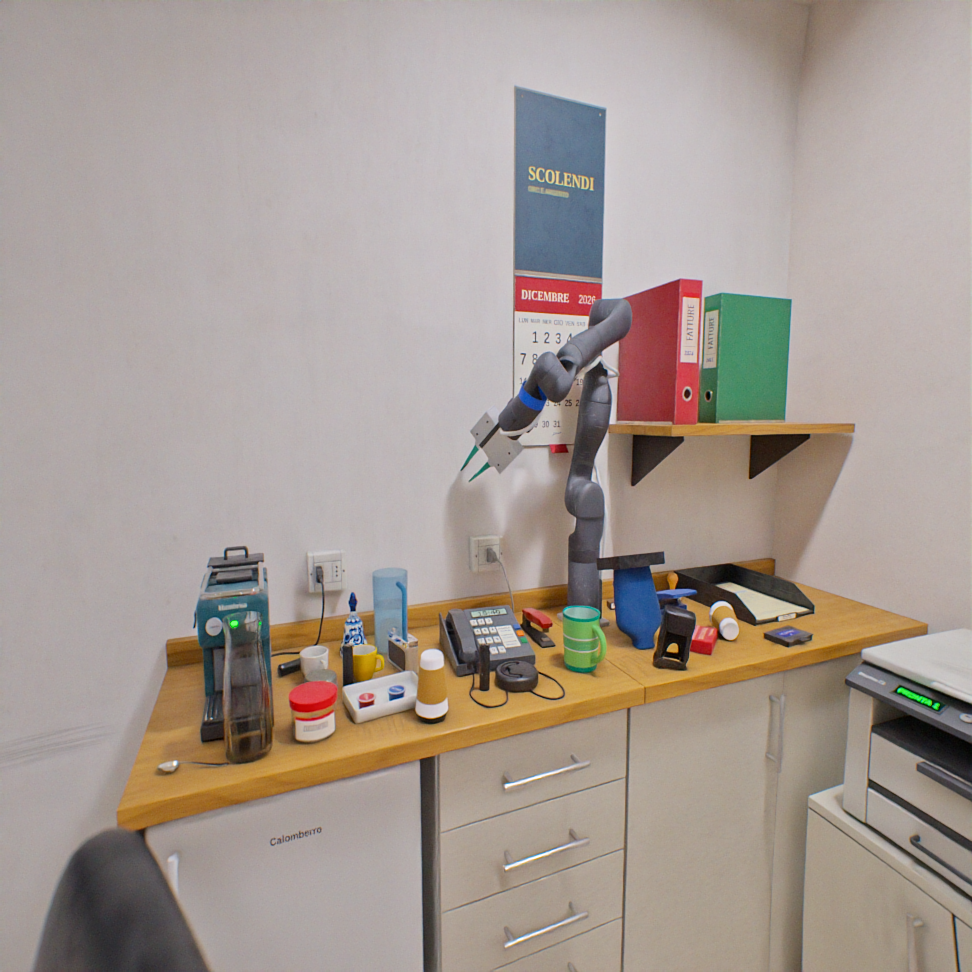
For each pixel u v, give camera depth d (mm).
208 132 1298
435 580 1627
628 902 1326
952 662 1290
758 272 1979
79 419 1259
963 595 1577
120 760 1360
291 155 1370
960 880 1187
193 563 1378
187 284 1313
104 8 1217
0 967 1330
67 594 1284
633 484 1849
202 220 1311
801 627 1604
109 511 1299
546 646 1454
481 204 1566
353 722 1111
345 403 1478
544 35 1587
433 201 1514
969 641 1411
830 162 1869
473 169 1548
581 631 1299
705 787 1385
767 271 1995
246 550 1290
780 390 1802
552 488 1747
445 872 1128
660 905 1367
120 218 1251
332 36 1378
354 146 1423
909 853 1275
